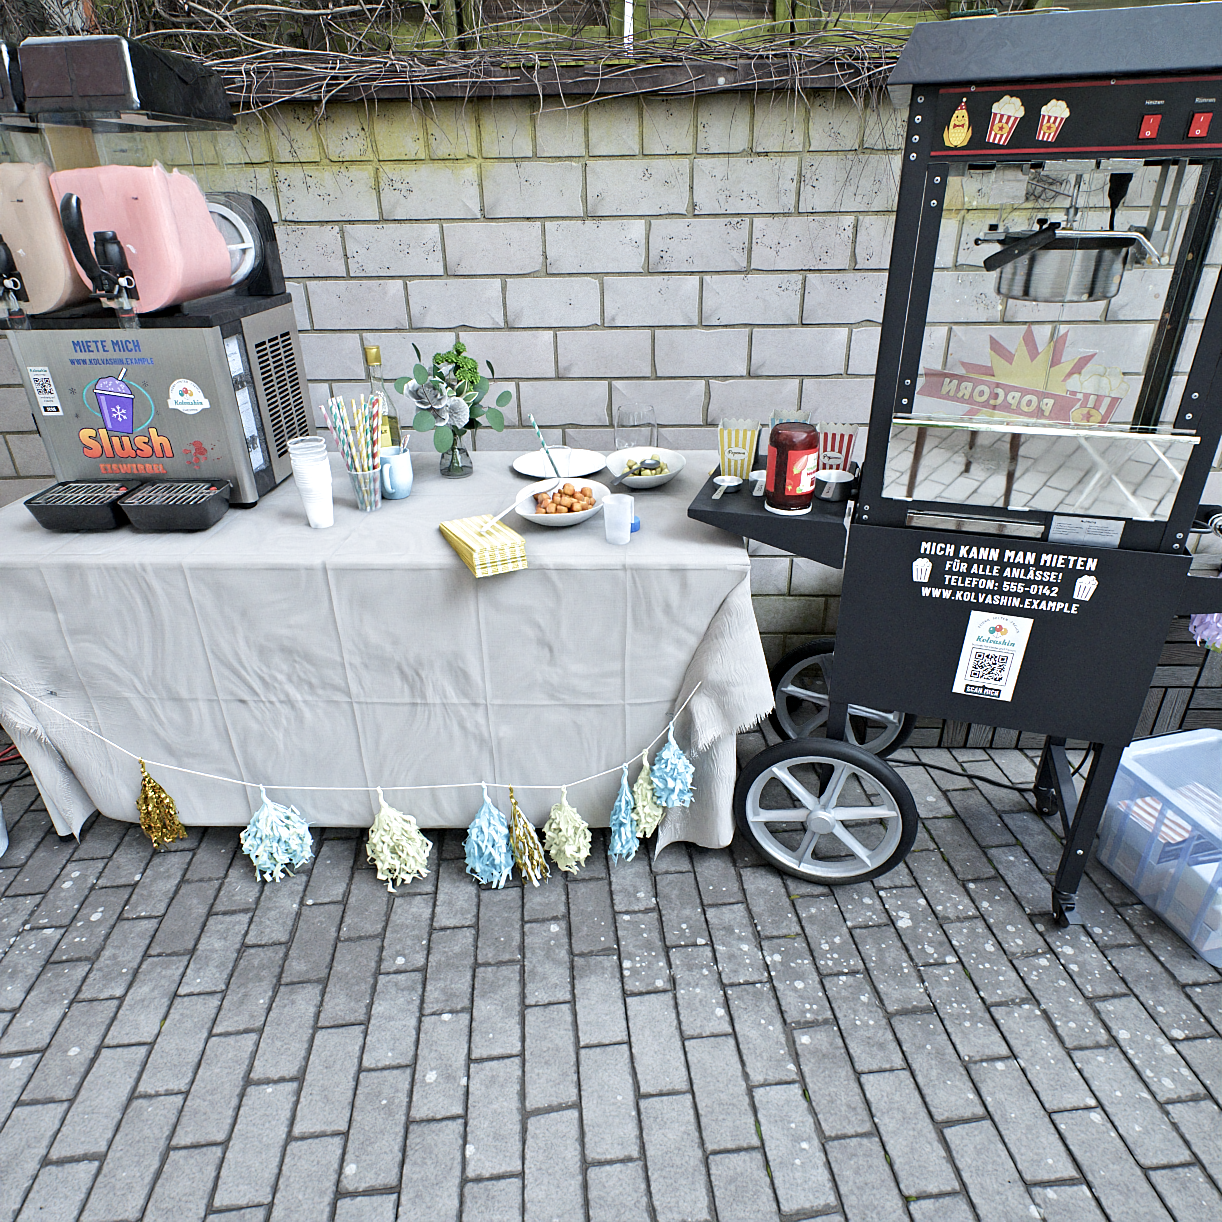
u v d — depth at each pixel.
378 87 1.804
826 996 1.529
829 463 1.596
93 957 1.635
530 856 1.736
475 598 1.528
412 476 1.800
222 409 1.643
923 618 1.460
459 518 1.690
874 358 2.069
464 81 1.796
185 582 1.538
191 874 1.826
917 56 1.102
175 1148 1.305
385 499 1.802
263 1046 1.455
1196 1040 1.434
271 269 1.825
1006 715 1.493
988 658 1.455
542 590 1.515
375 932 1.674
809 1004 1.510
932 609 1.447
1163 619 1.333
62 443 1.690
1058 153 1.119
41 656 1.631
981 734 2.150
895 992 1.529
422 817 1.790
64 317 1.573
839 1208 1.212
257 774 1.757
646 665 1.586
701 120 1.847
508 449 2.218
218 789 1.782
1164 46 1.020
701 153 1.877
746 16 1.852
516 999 1.530
